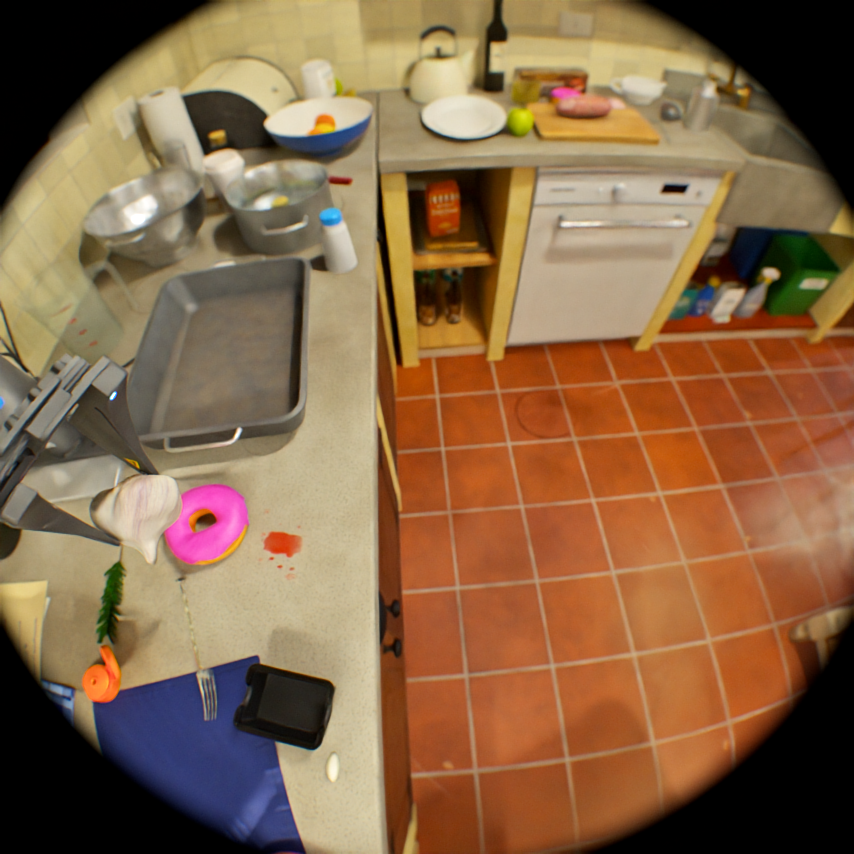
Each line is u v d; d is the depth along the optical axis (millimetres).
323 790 350
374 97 1323
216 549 456
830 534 1309
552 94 1227
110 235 683
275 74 1189
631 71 1329
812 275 1555
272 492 529
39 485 528
